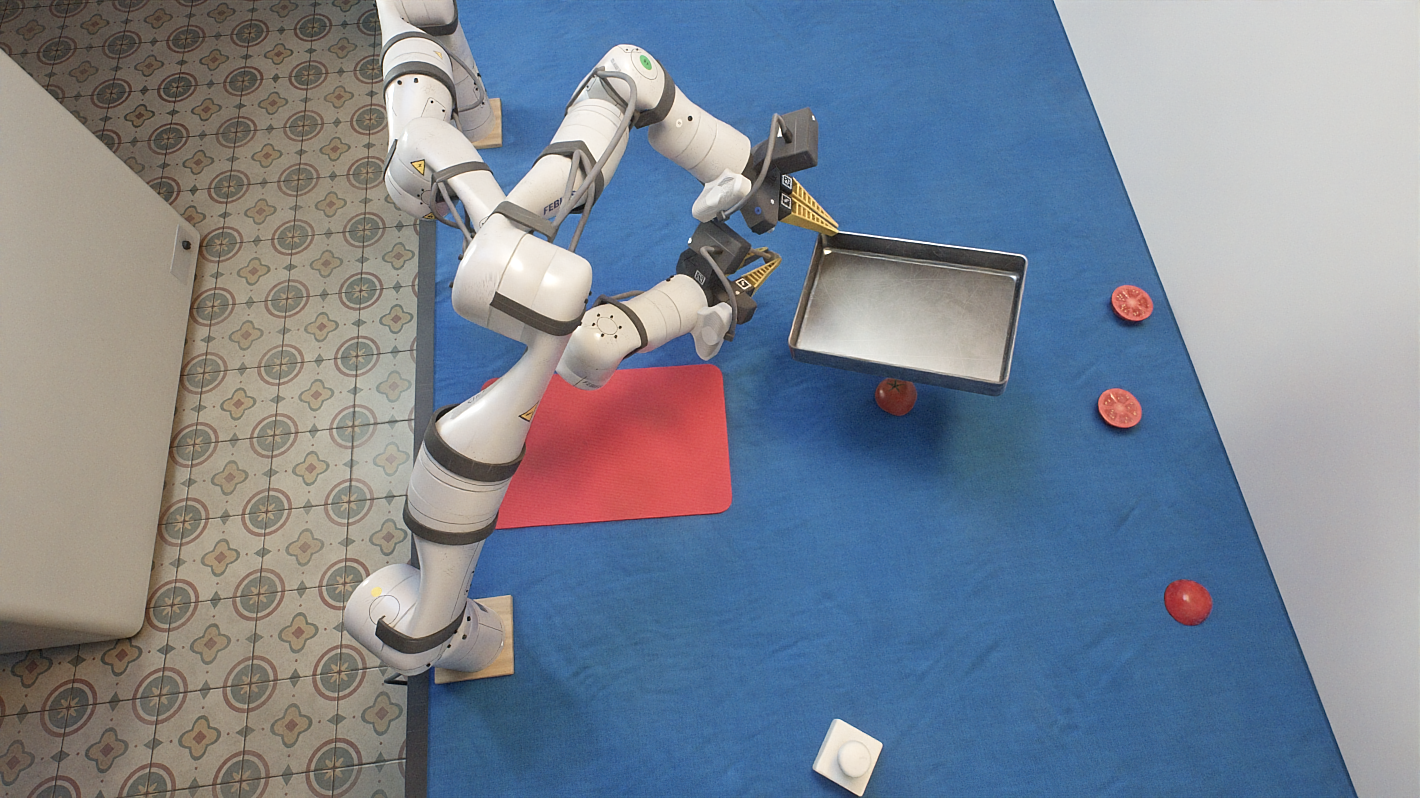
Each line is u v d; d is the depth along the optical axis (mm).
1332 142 1003
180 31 2570
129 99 2464
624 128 719
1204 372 1299
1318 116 1019
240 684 1821
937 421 1287
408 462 2022
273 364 2124
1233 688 1135
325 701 1808
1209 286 1263
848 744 1017
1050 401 1301
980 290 1077
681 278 1038
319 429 2055
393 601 846
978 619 1170
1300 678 1140
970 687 1134
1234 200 1186
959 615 1172
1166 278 1370
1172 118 1306
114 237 1877
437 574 797
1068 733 1112
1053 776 1091
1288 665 1147
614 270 1392
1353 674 1066
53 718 1793
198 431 2052
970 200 1450
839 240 1126
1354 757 1080
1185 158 1285
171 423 2009
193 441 2042
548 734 1110
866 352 1071
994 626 1166
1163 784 1088
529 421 754
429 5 1206
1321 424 1072
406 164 952
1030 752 1103
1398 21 897
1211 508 1234
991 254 1055
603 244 1412
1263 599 1182
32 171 1653
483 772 1092
